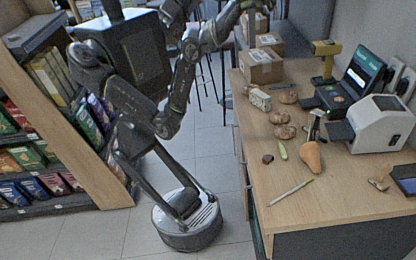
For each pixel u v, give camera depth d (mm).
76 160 1663
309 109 1013
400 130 741
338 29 1175
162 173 2338
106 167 1735
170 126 880
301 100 1018
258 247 1622
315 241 756
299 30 1672
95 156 1655
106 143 1797
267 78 1156
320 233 722
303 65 1280
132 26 838
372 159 797
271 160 830
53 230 2006
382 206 677
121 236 1913
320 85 1110
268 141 901
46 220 2081
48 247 1903
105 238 1913
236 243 1789
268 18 1643
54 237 1960
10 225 2079
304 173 782
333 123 837
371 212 668
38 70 1264
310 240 748
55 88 1338
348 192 718
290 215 683
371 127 732
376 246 829
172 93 786
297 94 1051
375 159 796
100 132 1734
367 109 756
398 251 880
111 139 1839
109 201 2001
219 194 2108
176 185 2220
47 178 1888
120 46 833
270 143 893
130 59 877
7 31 1346
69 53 757
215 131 2704
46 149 1699
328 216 671
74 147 1585
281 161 827
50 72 1311
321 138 868
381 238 789
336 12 1172
